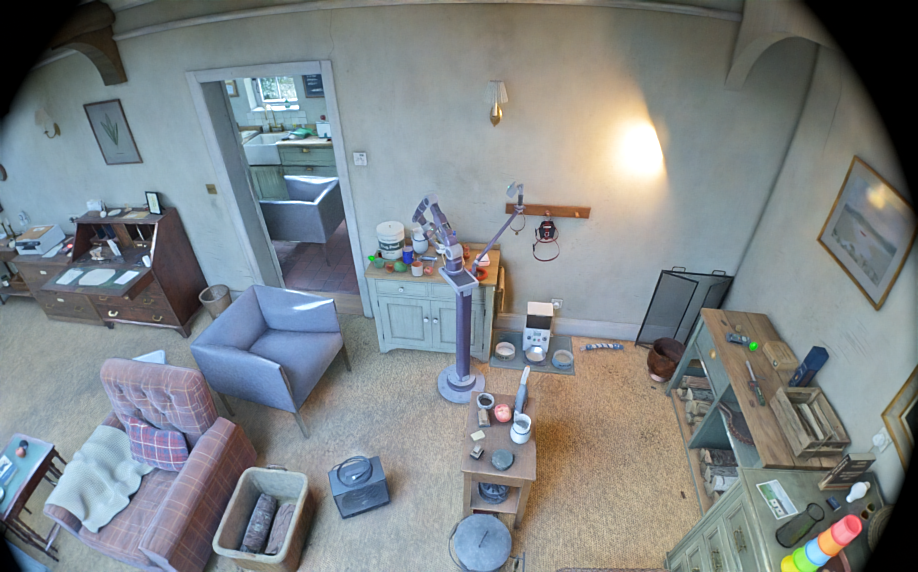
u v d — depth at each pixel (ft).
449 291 9.705
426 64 7.975
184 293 11.810
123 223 10.791
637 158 8.480
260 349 9.324
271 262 12.783
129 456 7.364
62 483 6.319
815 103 6.716
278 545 7.249
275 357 9.097
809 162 7.035
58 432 9.486
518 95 8.092
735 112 7.510
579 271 10.491
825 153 6.547
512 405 7.475
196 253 12.128
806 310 7.063
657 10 6.669
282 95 17.018
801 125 7.225
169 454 6.970
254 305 9.635
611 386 10.360
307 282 14.099
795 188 7.497
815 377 6.666
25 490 6.448
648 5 6.612
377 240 10.852
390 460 8.970
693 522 7.679
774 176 8.121
